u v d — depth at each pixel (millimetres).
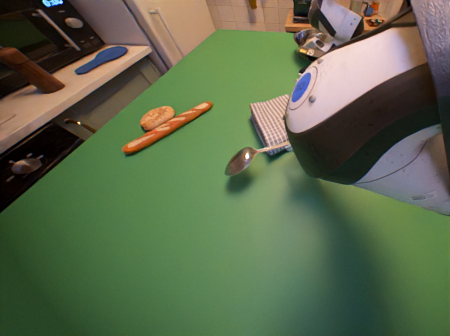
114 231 335
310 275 301
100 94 712
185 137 500
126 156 450
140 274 294
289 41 1027
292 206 380
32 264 297
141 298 274
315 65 111
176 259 309
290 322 263
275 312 269
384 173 85
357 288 292
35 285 280
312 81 99
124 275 292
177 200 379
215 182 411
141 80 897
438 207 114
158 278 291
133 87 856
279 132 452
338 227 355
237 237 336
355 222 362
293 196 395
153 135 475
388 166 82
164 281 289
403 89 58
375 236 346
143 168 428
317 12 476
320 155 83
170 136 501
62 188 387
